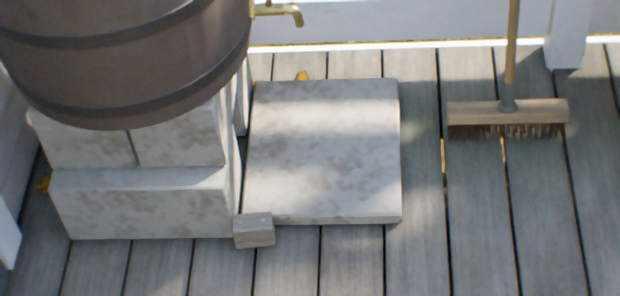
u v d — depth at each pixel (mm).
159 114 1931
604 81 2466
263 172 2306
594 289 2081
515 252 2342
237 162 2270
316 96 2452
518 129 2385
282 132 2383
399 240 2202
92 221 2206
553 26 2401
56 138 2072
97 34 1718
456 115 2311
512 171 2303
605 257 2131
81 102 1879
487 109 2319
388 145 2330
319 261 2401
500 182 2284
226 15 1878
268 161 2327
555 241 2167
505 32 2459
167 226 2210
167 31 1771
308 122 2398
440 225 2219
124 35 1732
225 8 1862
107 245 2255
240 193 2306
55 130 2052
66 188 2125
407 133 2405
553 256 2143
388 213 2203
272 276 2166
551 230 2187
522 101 2335
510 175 2296
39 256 2251
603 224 2187
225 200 2129
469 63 2543
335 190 2255
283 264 2184
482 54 2560
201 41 1851
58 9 1675
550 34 2436
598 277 2100
